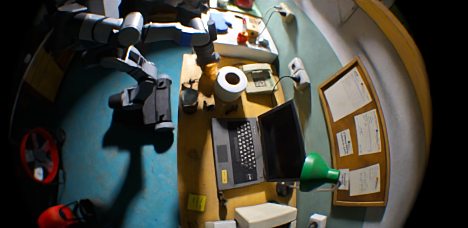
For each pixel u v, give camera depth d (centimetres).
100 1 19.4
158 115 114.9
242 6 91.3
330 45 40.5
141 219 96.2
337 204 32.9
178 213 108.2
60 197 62.1
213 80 74.1
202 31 40.4
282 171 51.4
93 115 116.5
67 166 84.6
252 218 39.9
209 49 51.3
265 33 88.6
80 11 13.5
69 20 11.7
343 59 35.4
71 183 79.7
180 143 60.1
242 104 72.9
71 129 101.0
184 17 193.7
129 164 113.0
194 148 60.7
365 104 27.2
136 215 96.4
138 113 115.4
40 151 42.1
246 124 66.9
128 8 108.0
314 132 56.3
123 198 99.1
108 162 106.9
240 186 56.7
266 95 78.4
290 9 60.3
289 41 69.9
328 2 31.0
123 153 114.8
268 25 90.8
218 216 52.2
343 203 30.0
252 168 60.5
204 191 55.2
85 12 16.0
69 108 106.8
